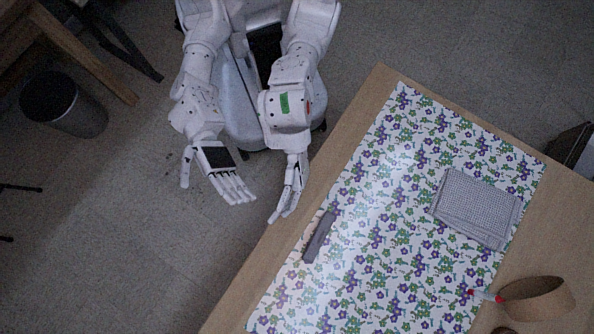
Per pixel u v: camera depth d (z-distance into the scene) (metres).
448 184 0.877
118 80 1.700
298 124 0.640
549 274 0.847
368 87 0.971
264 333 0.804
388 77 0.980
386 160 0.915
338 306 0.821
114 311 1.643
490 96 1.953
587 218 0.883
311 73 0.725
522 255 0.858
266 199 1.789
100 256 1.707
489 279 0.840
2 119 1.885
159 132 1.876
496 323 0.817
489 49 2.031
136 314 1.641
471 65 2.003
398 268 0.845
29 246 1.715
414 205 0.885
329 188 0.896
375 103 0.959
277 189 1.803
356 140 0.930
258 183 1.810
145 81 1.953
